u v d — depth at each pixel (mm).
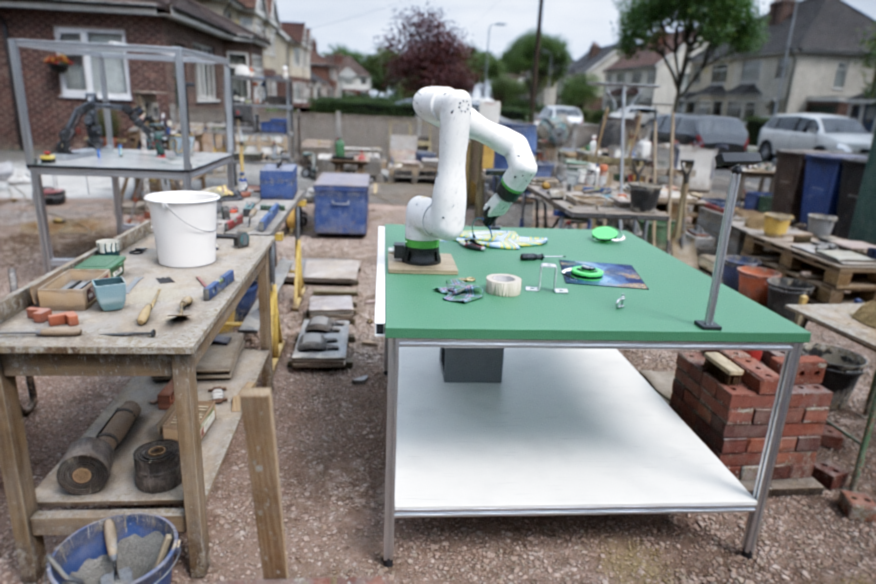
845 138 17901
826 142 18019
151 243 2783
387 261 2497
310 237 6674
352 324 4178
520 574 2032
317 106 25028
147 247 2711
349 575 1998
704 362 2636
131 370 1747
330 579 1204
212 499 2339
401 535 2193
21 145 13773
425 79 17198
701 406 2627
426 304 1996
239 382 2744
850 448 2905
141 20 13332
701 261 6072
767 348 1912
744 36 31559
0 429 1748
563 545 2179
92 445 1966
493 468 2202
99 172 4396
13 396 1766
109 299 1903
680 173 6074
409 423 2481
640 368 3688
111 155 5093
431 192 10287
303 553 2082
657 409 2692
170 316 1907
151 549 1840
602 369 3076
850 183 7464
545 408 2655
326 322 3776
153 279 2265
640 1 30604
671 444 2415
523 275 2385
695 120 16870
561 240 3034
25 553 1873
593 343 1867
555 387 2857
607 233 3044
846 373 3157
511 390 2807
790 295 4581
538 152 11921
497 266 2498
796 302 4592
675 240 6121
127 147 14076
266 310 3039
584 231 3278
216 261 2541
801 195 8473
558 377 2963
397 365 1828
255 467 1045
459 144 2129
